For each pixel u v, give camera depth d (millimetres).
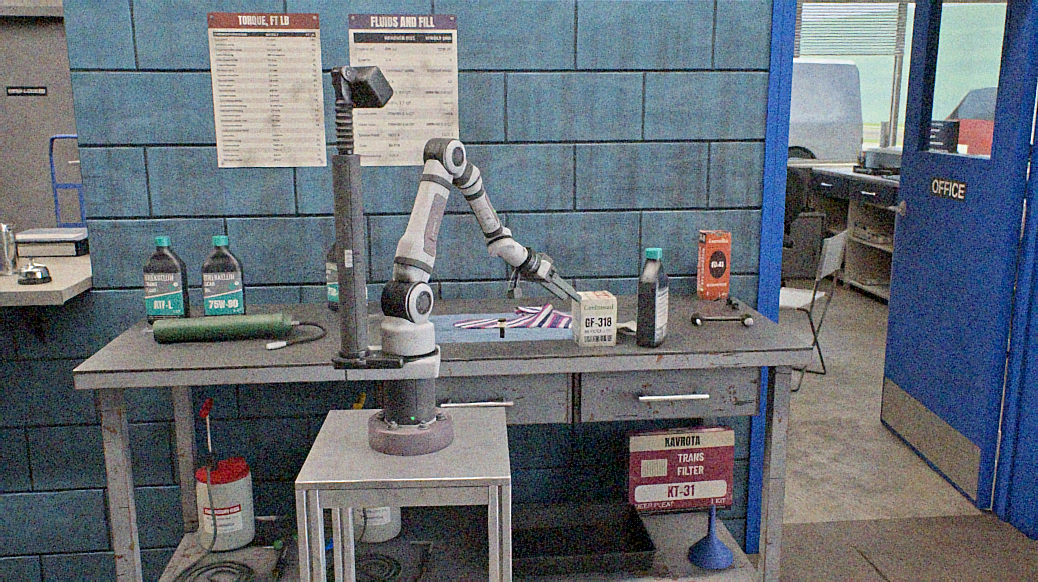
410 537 2620
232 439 2730
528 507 2809
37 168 7220
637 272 2749
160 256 2366
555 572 2405
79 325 2615
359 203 1667
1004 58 3081
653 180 2694
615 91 2629
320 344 2204
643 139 2671
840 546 3019
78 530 2740
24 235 3004
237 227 2602
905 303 3885
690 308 2569
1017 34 3007
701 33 2620
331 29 2517
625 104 2640
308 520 1647
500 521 1665
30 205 7273
